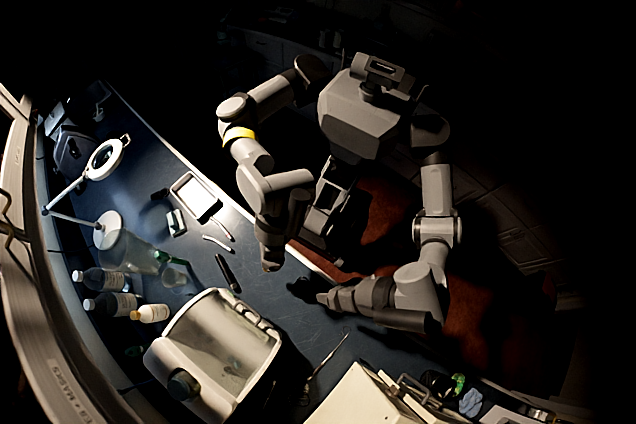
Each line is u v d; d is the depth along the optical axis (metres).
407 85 0.500
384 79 0.385
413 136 0.471
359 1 1.168
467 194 1.397
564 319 1.355
